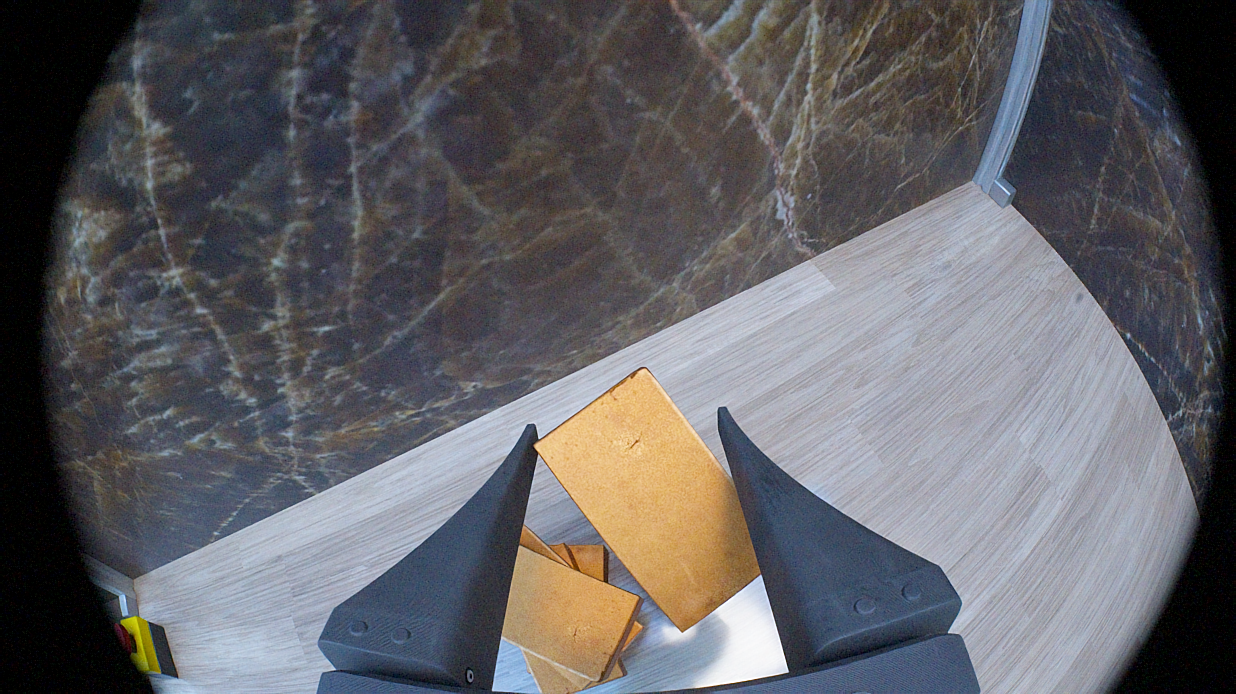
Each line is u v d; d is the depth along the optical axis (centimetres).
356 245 21.9
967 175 50.2
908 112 35.0
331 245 21.0
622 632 20.4
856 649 7.8
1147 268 29.3
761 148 30.9
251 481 29.1
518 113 21.4
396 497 34.7
